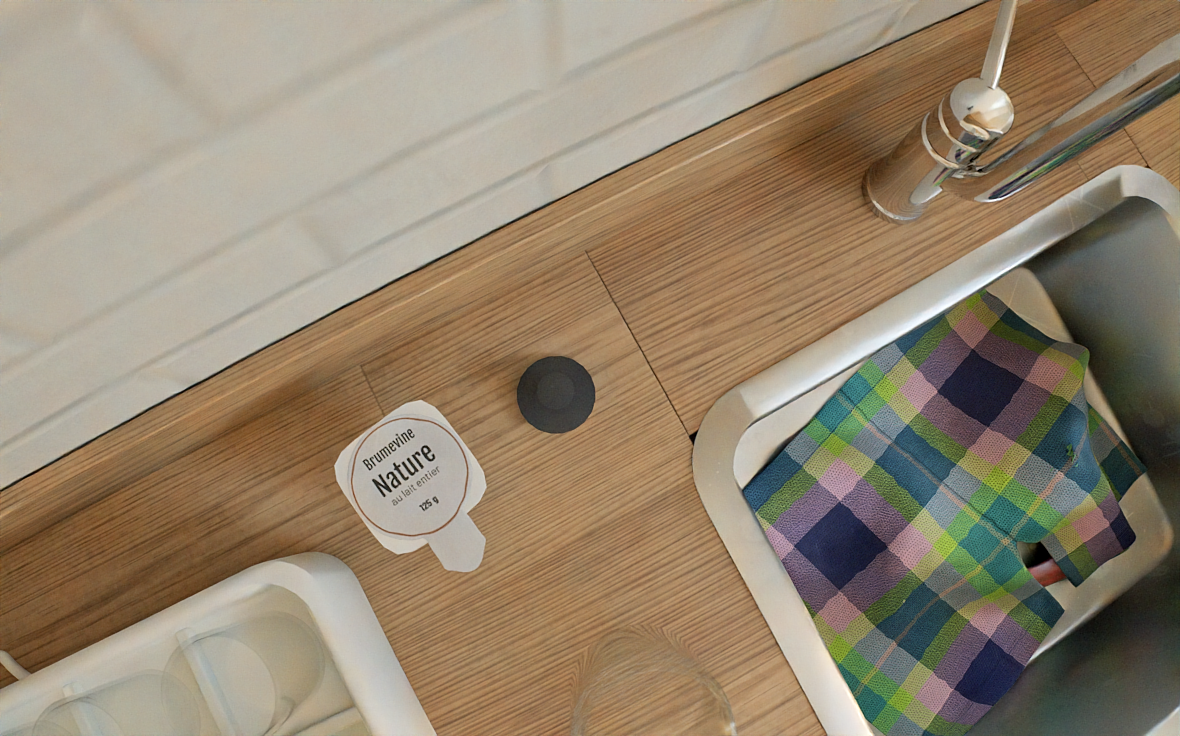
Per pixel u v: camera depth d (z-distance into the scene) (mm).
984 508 570
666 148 407
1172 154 482
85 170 193
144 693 373
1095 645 532
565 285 463
